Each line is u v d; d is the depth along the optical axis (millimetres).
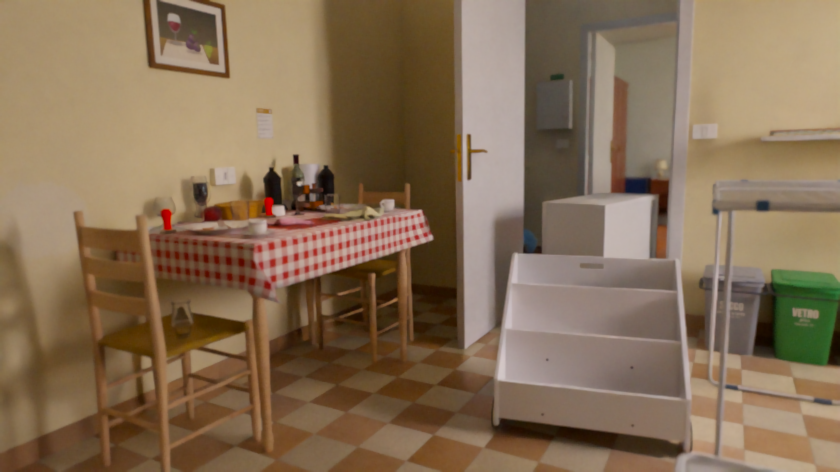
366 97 3540
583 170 5272
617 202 2852
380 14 3627
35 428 1924
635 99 9013
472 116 2831
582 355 2056
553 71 5294
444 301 3896
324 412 2247
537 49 5340
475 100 2853
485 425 2111
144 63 2205
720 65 2960
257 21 2708
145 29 2200
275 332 2933
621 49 9013
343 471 1824
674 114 3101
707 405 2235
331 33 3203
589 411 1917
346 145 3384
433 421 2151
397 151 3902
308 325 3155
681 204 3136
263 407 1922
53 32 1906
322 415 2221
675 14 4715
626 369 2013
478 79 2872
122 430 2133
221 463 1888
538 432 2050
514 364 2144
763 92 2882
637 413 1867
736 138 2970
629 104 9068
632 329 2139
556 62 5268
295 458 1909
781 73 2833
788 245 2921
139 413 2261
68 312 2000
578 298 2187
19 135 1833
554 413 1958
